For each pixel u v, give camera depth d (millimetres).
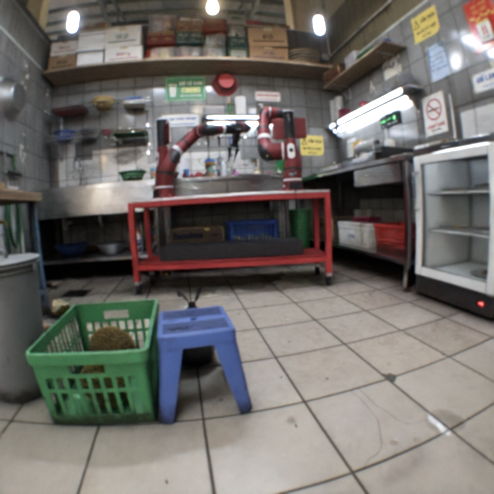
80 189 2428
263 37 2873
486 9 1192
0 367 702
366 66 2505
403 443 568
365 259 2866
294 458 585
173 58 2676
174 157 2114
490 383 696
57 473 493
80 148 2946
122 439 650
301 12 3915
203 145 3204
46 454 547
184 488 504
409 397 745
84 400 683
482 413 583
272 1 5980
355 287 1947
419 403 705
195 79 3106
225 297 1927
